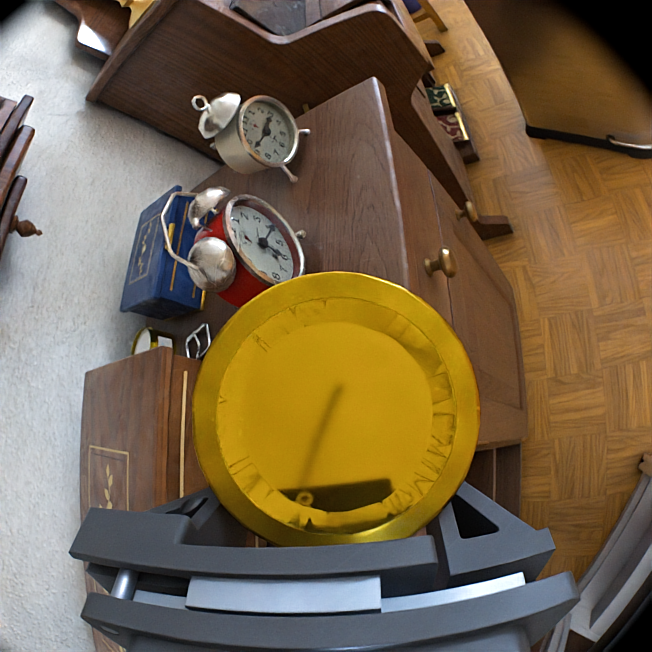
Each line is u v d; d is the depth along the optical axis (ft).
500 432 1.833
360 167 1.181
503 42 2.088
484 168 3.516
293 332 0.359
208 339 1.517
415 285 1.026
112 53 1.708
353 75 1.756
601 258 2.583
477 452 2.040
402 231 1.039
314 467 0.342
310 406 0.350
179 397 0.979
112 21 1.736
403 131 2.174
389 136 1.140
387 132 1.141
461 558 0.283
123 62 1.516
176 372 0.985
